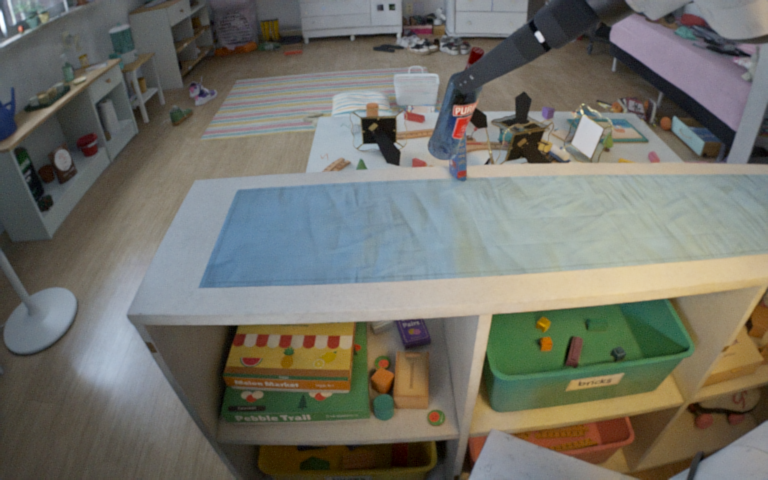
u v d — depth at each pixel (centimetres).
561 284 61.6
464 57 401.7
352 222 73.7
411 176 84.5
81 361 144.7
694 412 116.8
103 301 169.3
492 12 431.6
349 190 81.1
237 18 436.1
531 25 37.8
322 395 84.2
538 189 80.3
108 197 232.6
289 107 316.1
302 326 91.7
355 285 62.6
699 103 261.5
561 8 35.4
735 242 67.2
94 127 249.8
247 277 64.0
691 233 69.5
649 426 97.5
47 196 209.9
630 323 100.2
